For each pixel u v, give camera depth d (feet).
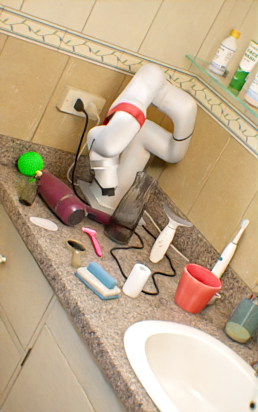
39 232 7.393
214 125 8.528
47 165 8.577
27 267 7.445
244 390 6.784
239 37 8.465
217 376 6.959
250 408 6.685
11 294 7.581
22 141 8.309
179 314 7.261
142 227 8.586
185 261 8.333
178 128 7.848
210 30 8.659
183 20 8.449
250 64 7.912
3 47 7.755
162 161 9.089
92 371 6.424
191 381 7.027
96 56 8.225
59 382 6.743
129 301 7.043
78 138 8.651
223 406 6.881
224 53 8.180
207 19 8.570
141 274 7.041
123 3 8.049
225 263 7.603
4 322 7.590
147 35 8.357
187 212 8.616
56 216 7.851
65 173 8.730
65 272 6.967
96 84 8.400
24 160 8.235
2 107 8.071
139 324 6.700
